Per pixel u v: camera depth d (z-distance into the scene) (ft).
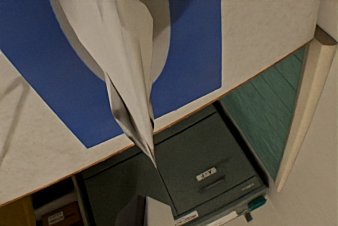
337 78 1.244
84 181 5.123
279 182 3.215
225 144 4.479
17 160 1.108
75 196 5.141
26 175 1.211
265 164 3.731
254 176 3.986
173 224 0.182
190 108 1.226
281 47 1.143
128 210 0.196
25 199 4.517
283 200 3.758
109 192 4.807
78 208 5.184
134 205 0.192
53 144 1.099
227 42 0.998
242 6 0.899
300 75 1.541
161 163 4.752
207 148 4.571
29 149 1.078
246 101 3.136
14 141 1.016
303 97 1.578
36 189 1.343
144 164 4.867
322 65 1.252
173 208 4.216
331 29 1.126
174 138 4.926
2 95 0.846
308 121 1.730
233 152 4.345
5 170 1.137
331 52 1.159
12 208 4.092
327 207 2.136
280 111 2.197
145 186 4.621
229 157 4.326
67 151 1.164
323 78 1.324
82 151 1.198
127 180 4.813
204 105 1.257
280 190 3.517
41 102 0.916
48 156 1.150
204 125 4.832
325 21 1.143
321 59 1.223
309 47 1.267
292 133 2.035
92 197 4.871
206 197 4.111
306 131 1.873
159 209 0.189
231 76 1.160
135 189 4.658
